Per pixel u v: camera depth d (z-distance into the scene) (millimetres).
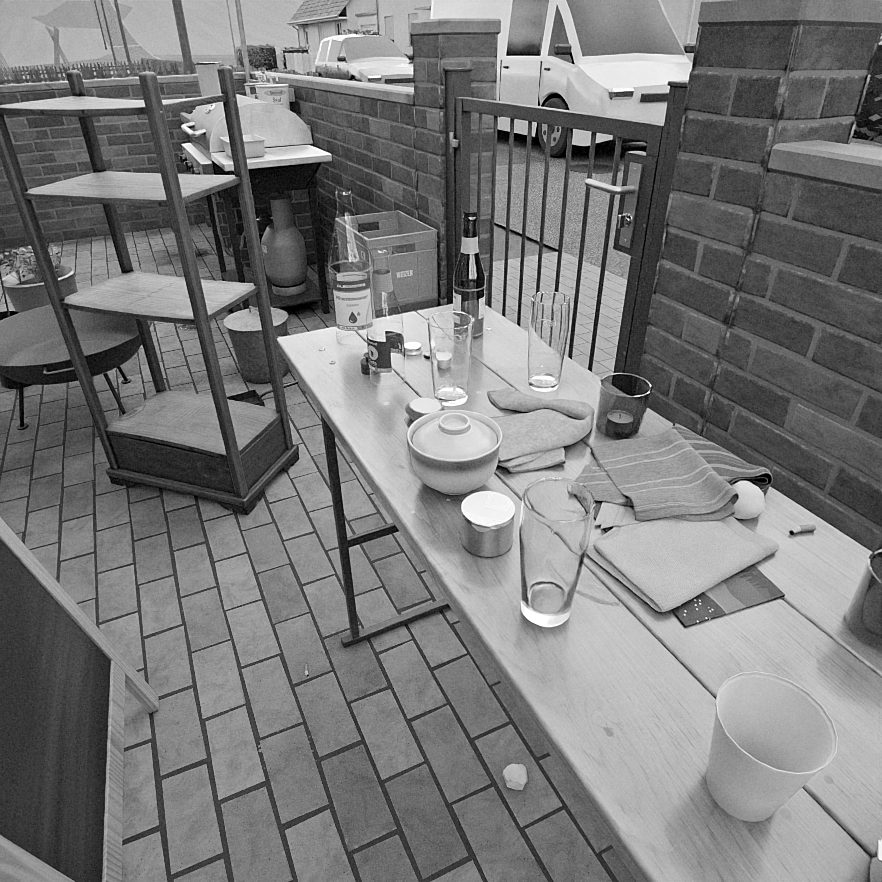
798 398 1245
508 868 1120
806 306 1177
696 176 1330
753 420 1357
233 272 3780
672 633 610
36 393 2704
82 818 951
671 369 1549
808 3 1032
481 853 1143
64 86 4392
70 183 1700
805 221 1136
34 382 2199
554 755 526
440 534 739
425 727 1361
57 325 2573
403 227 2782
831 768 492
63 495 2085
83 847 922
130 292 1850
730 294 1326
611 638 607
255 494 1995
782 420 1290
